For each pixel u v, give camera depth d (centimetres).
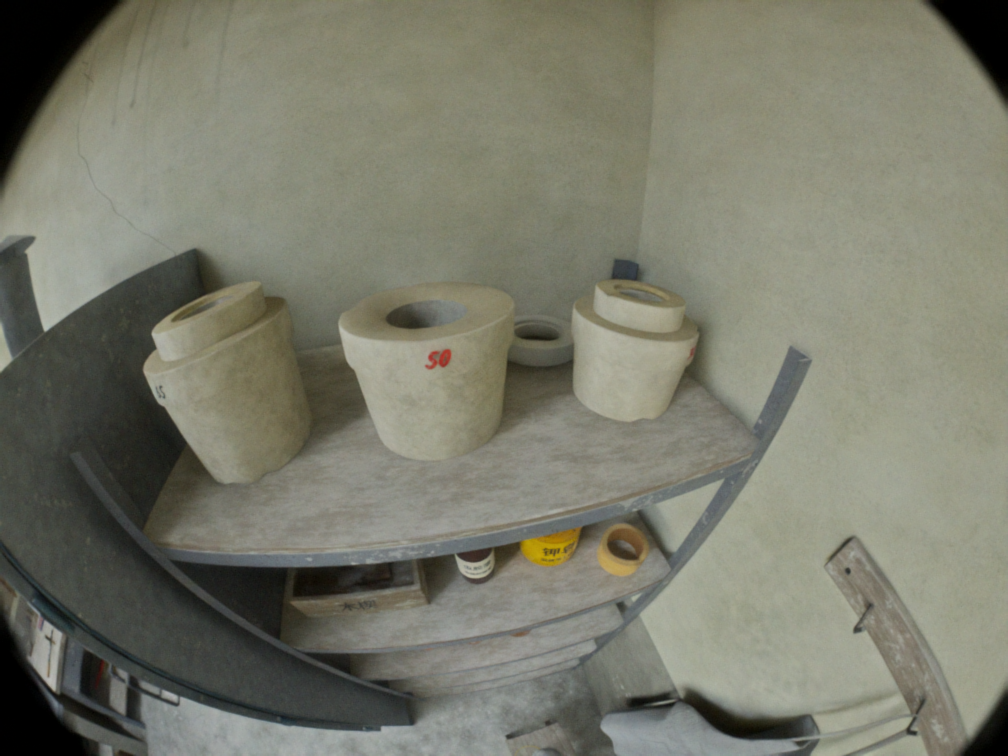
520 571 60.2
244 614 32.9
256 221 40.0
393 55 31.0
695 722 39.2
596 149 50.3
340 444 34.8
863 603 19.0
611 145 50.2
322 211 44.0
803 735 18.3
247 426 25.5
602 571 60.2
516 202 53.4
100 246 21.9
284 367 29.2
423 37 30.2
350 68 30.1
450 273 58.0
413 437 31.5
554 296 66.5
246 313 24.0
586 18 32.2
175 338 18.0
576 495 30.9
